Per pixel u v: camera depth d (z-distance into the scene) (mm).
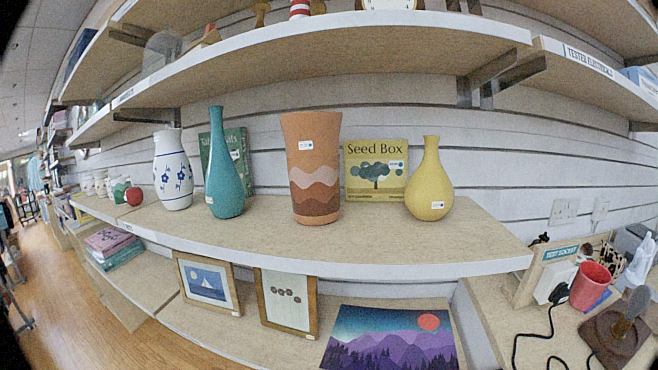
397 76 436
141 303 446
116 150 675
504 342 252
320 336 455
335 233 331
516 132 411
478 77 331
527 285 300
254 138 530
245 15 443
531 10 300
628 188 317
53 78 826
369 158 451
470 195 473
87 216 734
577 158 376
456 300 517
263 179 555
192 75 304
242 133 495
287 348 412
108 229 716
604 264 269
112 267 555
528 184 433
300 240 311
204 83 372
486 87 395
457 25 191
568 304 257
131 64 502
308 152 322
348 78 455
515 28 172
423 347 389
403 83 437
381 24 209
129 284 513
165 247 740
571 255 265
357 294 602
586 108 329
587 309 203
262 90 494
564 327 210
